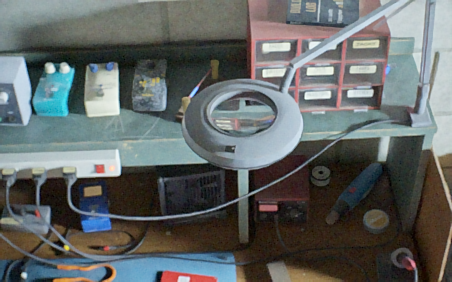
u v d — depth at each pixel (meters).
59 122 1.540
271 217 1.805
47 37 1.645
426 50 1.444
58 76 1.587
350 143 1.957
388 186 1.925
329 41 1.186
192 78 1.658
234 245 1.771
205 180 1.795
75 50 1.653
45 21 1.617
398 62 1.725
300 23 1.489
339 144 1.962
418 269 1.735
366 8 1.542
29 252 1.723
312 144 1.946
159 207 1.846
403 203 1.811
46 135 1.511
